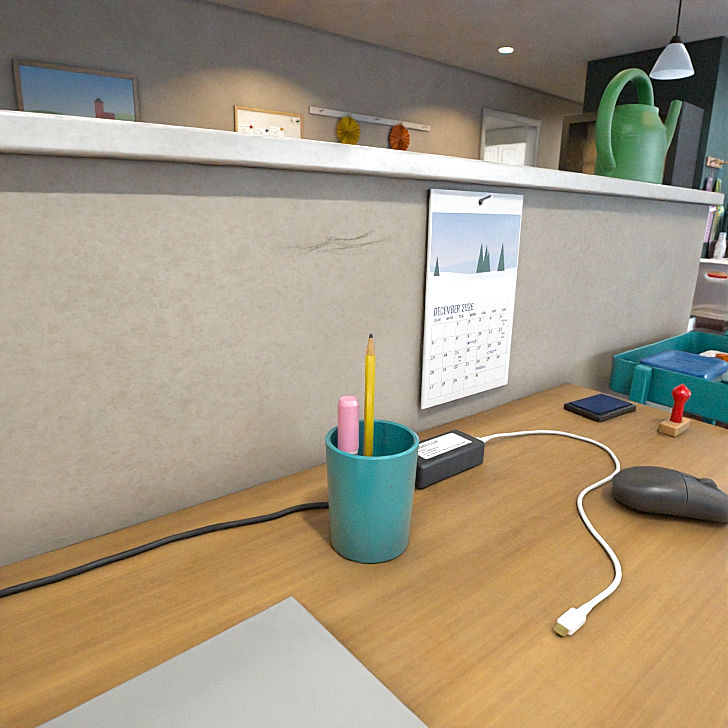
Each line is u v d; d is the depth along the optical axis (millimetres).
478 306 659
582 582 389
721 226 4348
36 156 345
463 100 5225
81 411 402
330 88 4278
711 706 285
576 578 393
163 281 419
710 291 2344
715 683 300
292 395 524
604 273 858
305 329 515
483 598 372
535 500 502
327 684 272
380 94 4595
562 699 291
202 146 393
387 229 550
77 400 399
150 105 3472
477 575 396
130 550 406
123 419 424
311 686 270
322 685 271
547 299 769
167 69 3482
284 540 434
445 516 474
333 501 406
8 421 372
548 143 6243
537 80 5460
